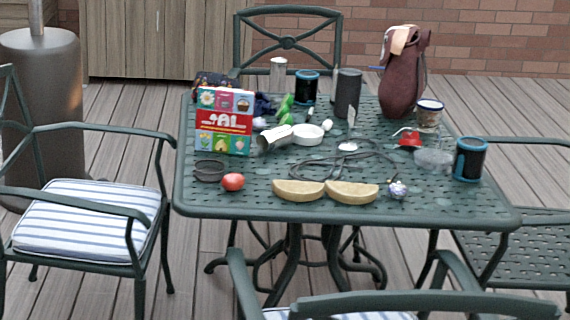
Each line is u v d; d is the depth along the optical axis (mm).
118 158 3809
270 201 1934
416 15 4886
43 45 3055
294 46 3136
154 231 2353
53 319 2603
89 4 4617
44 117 3125
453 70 4997
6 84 2428
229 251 1844
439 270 1842
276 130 2197
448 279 2822
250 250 3009
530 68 4926
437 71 5014
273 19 5019
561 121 4250
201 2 4521
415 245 3042
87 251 2175
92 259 2210
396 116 2430
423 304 1252
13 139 3197
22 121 3138
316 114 2488
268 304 2350
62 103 3137
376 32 4964
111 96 4641
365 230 3151
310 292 2750
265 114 2481
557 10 4759
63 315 2623
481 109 4424
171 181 3572
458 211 1886
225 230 3153
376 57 5030
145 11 4589
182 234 3125
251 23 3128
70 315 2643
